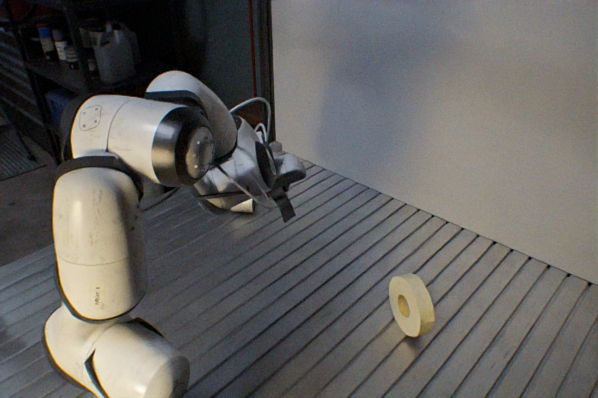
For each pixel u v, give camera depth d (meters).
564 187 1.228
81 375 0.641
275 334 1.140
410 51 1.385
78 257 0.550
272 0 1.693
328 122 1.742
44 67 2.719
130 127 0.563
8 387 1.022
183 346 1.120
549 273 1.315
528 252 1.378
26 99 3.332
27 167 3.652
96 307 0.580
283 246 1.436
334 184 1.757
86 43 2.901
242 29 2.714
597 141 1.129
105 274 0.565
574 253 1.281
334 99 1.675
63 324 0.618
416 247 1.425
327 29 1.570
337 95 1.657
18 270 1.355
